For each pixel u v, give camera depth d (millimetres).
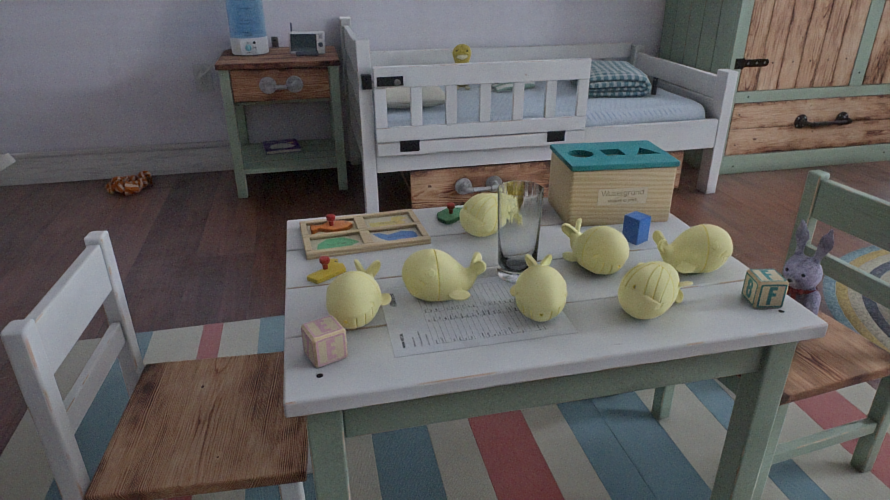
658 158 1080
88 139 2701
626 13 3009
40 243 2167
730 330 800
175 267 2002
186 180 2754
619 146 1146
